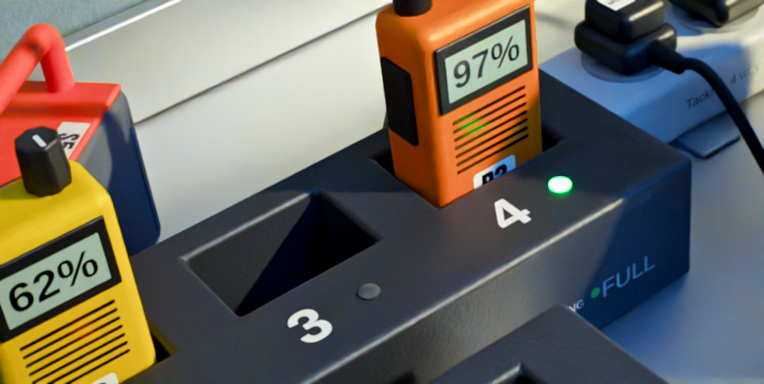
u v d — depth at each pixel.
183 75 0.745
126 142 0.619
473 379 0.470
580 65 0.667
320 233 0.592
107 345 0.502
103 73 0.717
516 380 0.472
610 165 0.566
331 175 0.585
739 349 0.561
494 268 0.527
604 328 0.580
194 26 0.735
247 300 0.586
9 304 0.468
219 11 0.740
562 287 0.552
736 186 0.640
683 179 0.565
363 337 0.507
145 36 0.721
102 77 0.717
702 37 0.672
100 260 0.481
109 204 0.478
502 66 0.550
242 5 0.746
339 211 0.570
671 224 0.574
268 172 0.695
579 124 0.590
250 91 0.755
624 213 0.553
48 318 0.480
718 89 0.616
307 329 0.514
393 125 0.563
